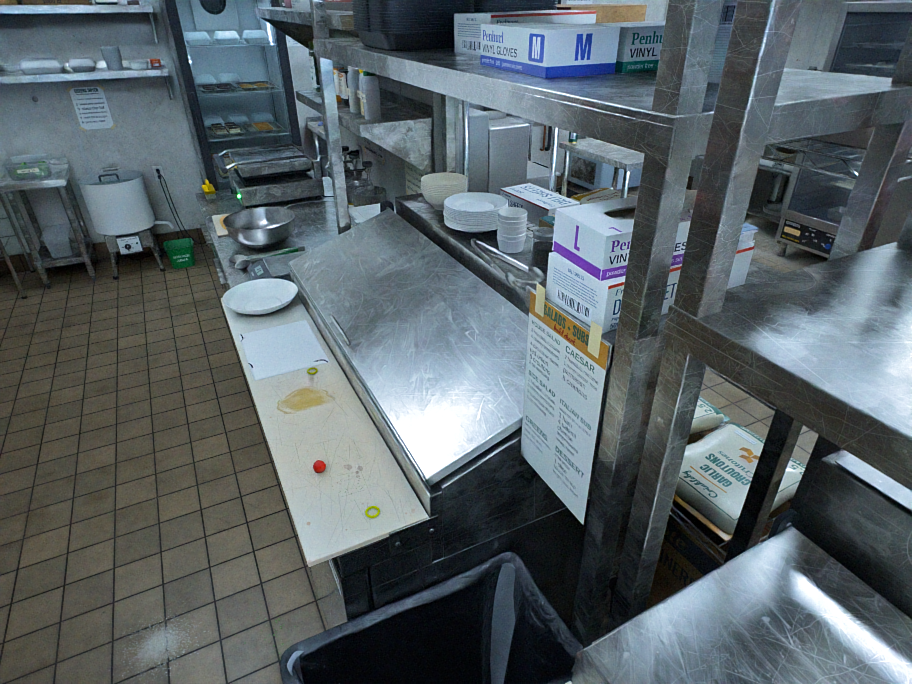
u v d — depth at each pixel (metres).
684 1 0.567
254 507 2.411
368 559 1.086
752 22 0.511
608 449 0.864
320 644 1.098
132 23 4.129
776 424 1.085
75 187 4.425
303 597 2.049
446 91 1.052
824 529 0.899
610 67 0.912
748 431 1.666
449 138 2.047
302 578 2.115
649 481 0.794
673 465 0.772
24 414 2.973
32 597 2.068
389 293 1.604
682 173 0.650
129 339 3.612
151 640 1.922
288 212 2.599
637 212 0.692
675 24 0.582
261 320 1.789
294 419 1.367
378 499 1.147
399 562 1.130
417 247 1.750
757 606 0.811
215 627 1.957
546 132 6.014
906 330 0.619
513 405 1.141
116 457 2.686
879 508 0.813
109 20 4.067
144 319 3.835
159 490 2.502
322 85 1.787
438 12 1.337
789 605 0.807
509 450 1.121
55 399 3.081
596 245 0.783
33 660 1.873
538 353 0.973
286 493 1.164
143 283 4.319
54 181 3.939
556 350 0.919
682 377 0.690
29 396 3.107
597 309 0.813
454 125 2.033
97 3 3.812
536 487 1.215
